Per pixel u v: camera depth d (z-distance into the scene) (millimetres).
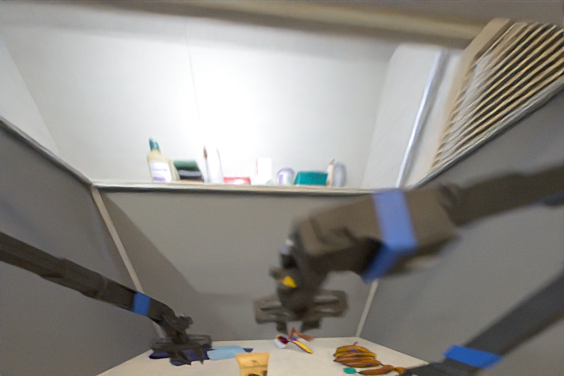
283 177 1158
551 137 373
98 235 653
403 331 783
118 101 1018
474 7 262
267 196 691
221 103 1055
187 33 898
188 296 903
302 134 1158
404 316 772
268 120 1110
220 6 469
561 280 181
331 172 1172
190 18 502
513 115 413
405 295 759
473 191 114
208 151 1065
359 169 1286
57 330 496
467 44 547
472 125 569
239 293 914
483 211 121
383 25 506
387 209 122
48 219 494
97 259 642
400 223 120
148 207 683
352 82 1052
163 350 410
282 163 1231
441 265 607
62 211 533
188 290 885
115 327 702
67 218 546
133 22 859
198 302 926
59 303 506
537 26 473
